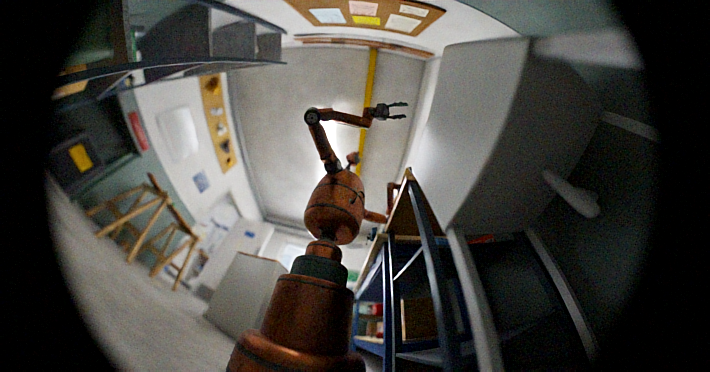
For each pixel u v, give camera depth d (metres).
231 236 2.644
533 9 0.194
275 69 2.157
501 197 0.294
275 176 3.419
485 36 0.583
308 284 0.480
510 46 0.155
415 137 2.288
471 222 0.349
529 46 0.121
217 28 0.719
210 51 0.519
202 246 2.891
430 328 0.571
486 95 0.243
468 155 0.310
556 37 0.074
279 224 4.159
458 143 0.351
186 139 1.525
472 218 0.340
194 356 0.167
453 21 0.578
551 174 0.211
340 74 2.183
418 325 0.596
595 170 0.170
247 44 0.831
